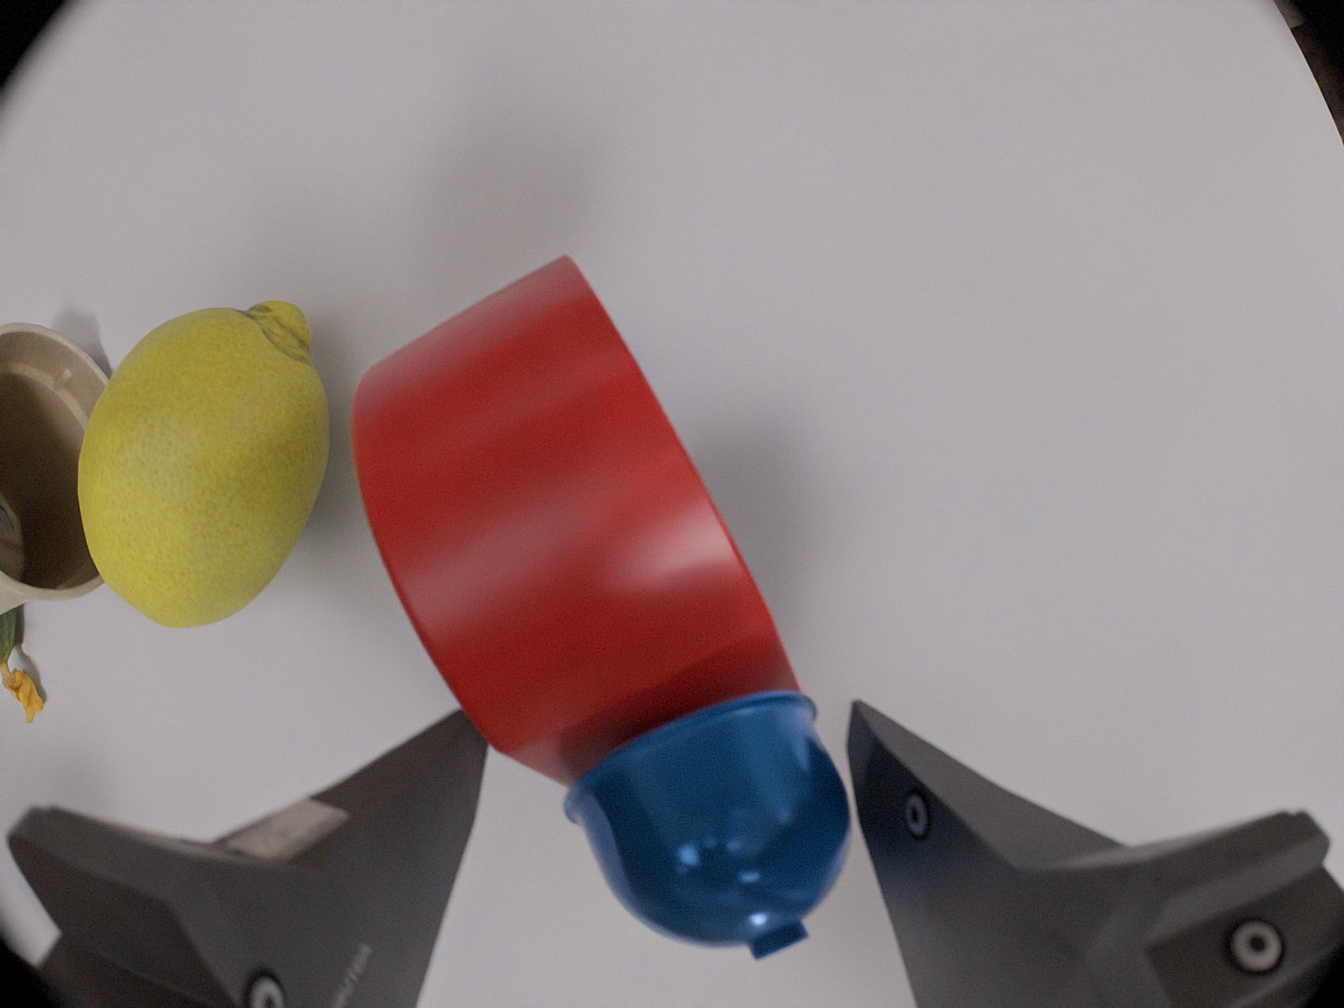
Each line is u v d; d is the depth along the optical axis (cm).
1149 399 22.3
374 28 18.9
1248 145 21.4
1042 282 21.5
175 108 18.5
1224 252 21.9
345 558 21.0
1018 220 21.2
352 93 19.2
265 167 19.3
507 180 20.0
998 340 21.6
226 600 16.2
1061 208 21.3
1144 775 24.2
